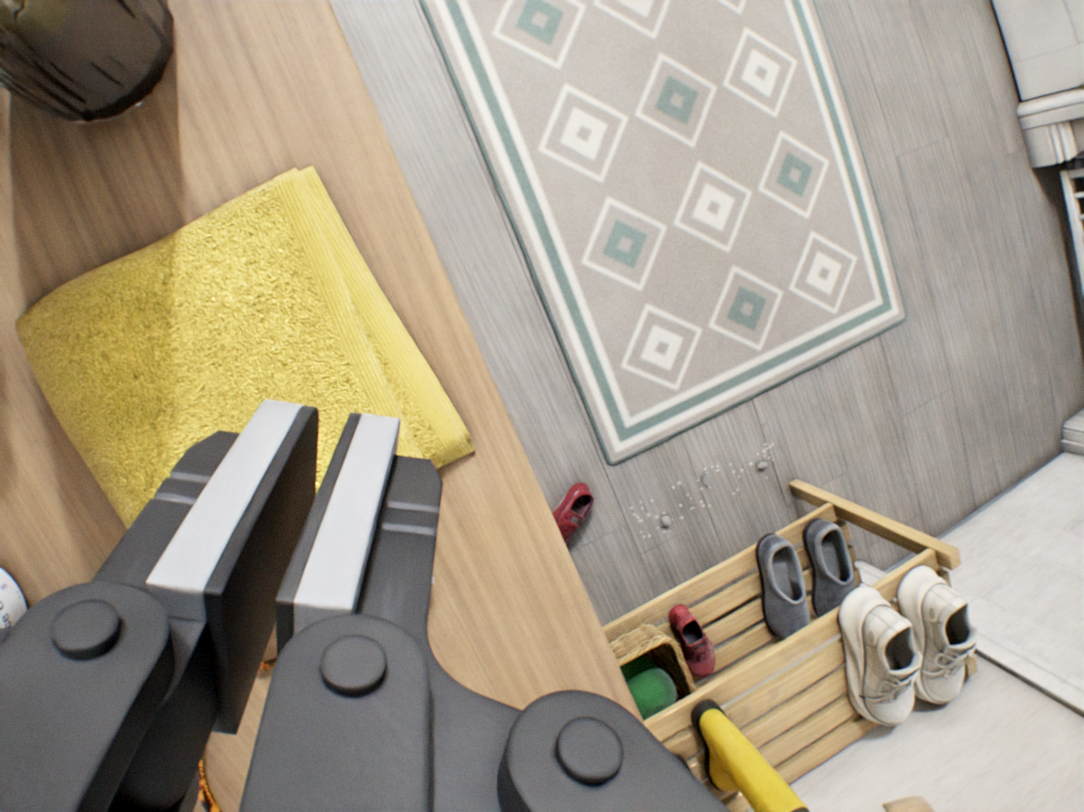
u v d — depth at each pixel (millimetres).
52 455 269
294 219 272
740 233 1227
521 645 345
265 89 270
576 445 1212
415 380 299
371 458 73
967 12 1301
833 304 1308
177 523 62
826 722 958
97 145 255
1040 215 1442
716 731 822
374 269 295
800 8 1188
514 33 1060
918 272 1361
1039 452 1560
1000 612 1195
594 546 1256
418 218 297
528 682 349
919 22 1270
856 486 1404
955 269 1389
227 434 77
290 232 273
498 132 1080
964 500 1506
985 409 1479
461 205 1088
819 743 969
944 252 1373
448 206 1083
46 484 270
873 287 1328
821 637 924
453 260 1099
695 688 1087
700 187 1191
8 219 249
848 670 936
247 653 62
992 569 1316
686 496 1292
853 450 1386
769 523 1356
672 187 1177
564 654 352
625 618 1129
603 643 358
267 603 69
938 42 1291
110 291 244
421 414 303
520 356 1157
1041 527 1362
